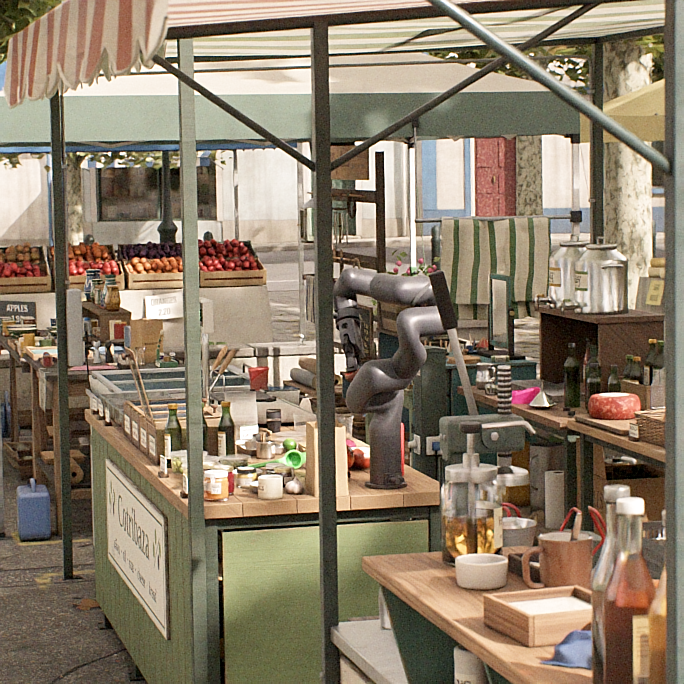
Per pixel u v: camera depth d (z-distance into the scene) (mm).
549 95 10308
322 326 3854
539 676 2584
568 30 7884
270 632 5740
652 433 7082
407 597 3110
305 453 6256
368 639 3797
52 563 9188
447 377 9381
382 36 7588
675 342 2229
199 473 5590
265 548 5716
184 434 6417
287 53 8002
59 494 9827
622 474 8443
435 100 3880
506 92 10252
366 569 3346
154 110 9817
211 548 5694
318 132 3821
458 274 10251
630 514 2389
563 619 2744
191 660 5811
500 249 10271
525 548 3419
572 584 2989
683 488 2245
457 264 10240
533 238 10308
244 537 5698
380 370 5742
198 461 5587
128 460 6749
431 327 5693
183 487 5813
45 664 7350
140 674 7122
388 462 5872
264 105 9953
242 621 5717
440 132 10184
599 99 9240
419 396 9223
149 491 6475
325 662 3912
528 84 10422
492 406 8786
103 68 6721
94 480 7853
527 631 2730
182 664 5969
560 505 8421
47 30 3130
